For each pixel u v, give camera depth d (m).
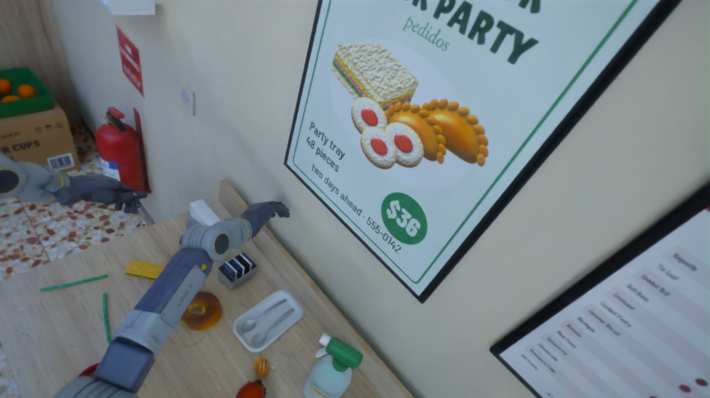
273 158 0.894
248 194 1.056
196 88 1.054
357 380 0.856
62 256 1.751
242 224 0.732
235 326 0.846
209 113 1.051
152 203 1.839
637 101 0.371
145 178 1.750
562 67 0.394
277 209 0.836
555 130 0.420
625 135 0.388
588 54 0.374
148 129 1.483
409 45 0.513
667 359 0.421
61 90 2.169
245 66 0.841
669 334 0.410
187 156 1.286
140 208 2.059
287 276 0.967
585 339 0.481
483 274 0.577
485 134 0.480
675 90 0.349
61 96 2.190
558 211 0.463
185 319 0.813
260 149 0.922
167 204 1.661
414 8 0.488
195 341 0.809
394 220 0.654
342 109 0.649
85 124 2.317
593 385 0.496
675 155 0.365
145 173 1.720
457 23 0.456
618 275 0.426
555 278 0.497
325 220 0.830
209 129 1.088
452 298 0.641
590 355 0.484
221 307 0.861
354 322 0.894
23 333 0.723
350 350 0.650
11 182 0.541
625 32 0.348
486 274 0.573
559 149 0.438
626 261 0.416
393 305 0.764
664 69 0.349
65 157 2.035
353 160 0.674
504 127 0.459
